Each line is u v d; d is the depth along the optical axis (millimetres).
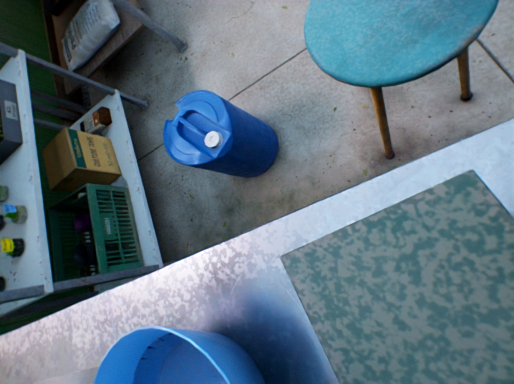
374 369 180
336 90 1147
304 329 209
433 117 968
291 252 217
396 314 179
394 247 184
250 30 1400
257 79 1340
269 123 1275
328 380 196
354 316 190
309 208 219
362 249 194
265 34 1353
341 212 208
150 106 1681
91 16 1530
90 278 958
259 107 1313
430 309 171
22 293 794
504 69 895
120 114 1478
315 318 202
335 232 204
